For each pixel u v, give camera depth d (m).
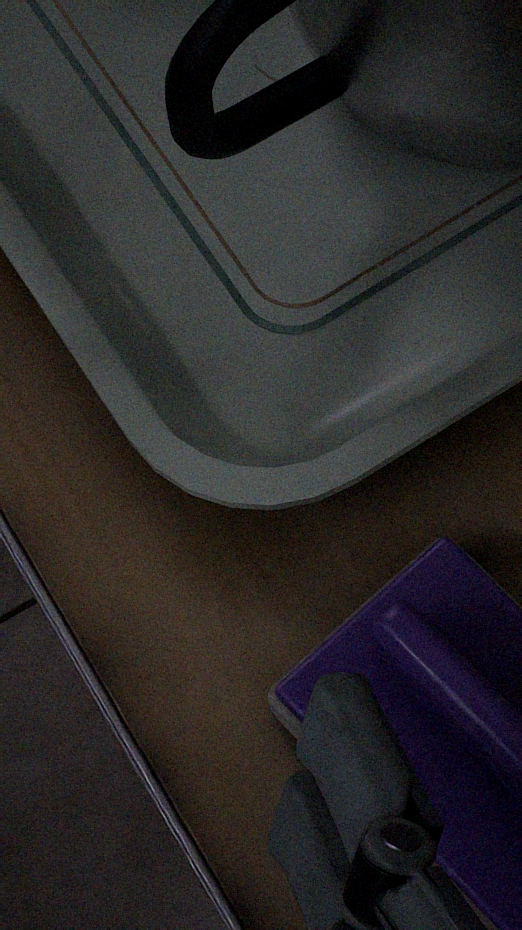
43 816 1.451
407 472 0.704
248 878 0.671
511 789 0.639
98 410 0.718
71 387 0.720
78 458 0.713
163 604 0.697
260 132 0.690
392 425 0.683
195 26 0.644
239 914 0.668
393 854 0.518
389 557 0.696
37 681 1.477
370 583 0.695
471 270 0.718
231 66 0.745
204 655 0.692
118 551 0.703
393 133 0.717
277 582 0.697
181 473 0.684
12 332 0.727
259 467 0.682
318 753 0.559
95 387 0.694
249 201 0.730
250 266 0.724
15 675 1.479
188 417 0.705
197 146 0.672
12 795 1.456
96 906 1.431
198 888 1.430
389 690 0.663
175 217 0.730
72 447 0.715
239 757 0.682
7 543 0.708
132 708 0.689
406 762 0.545
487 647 0.664
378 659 0.666
